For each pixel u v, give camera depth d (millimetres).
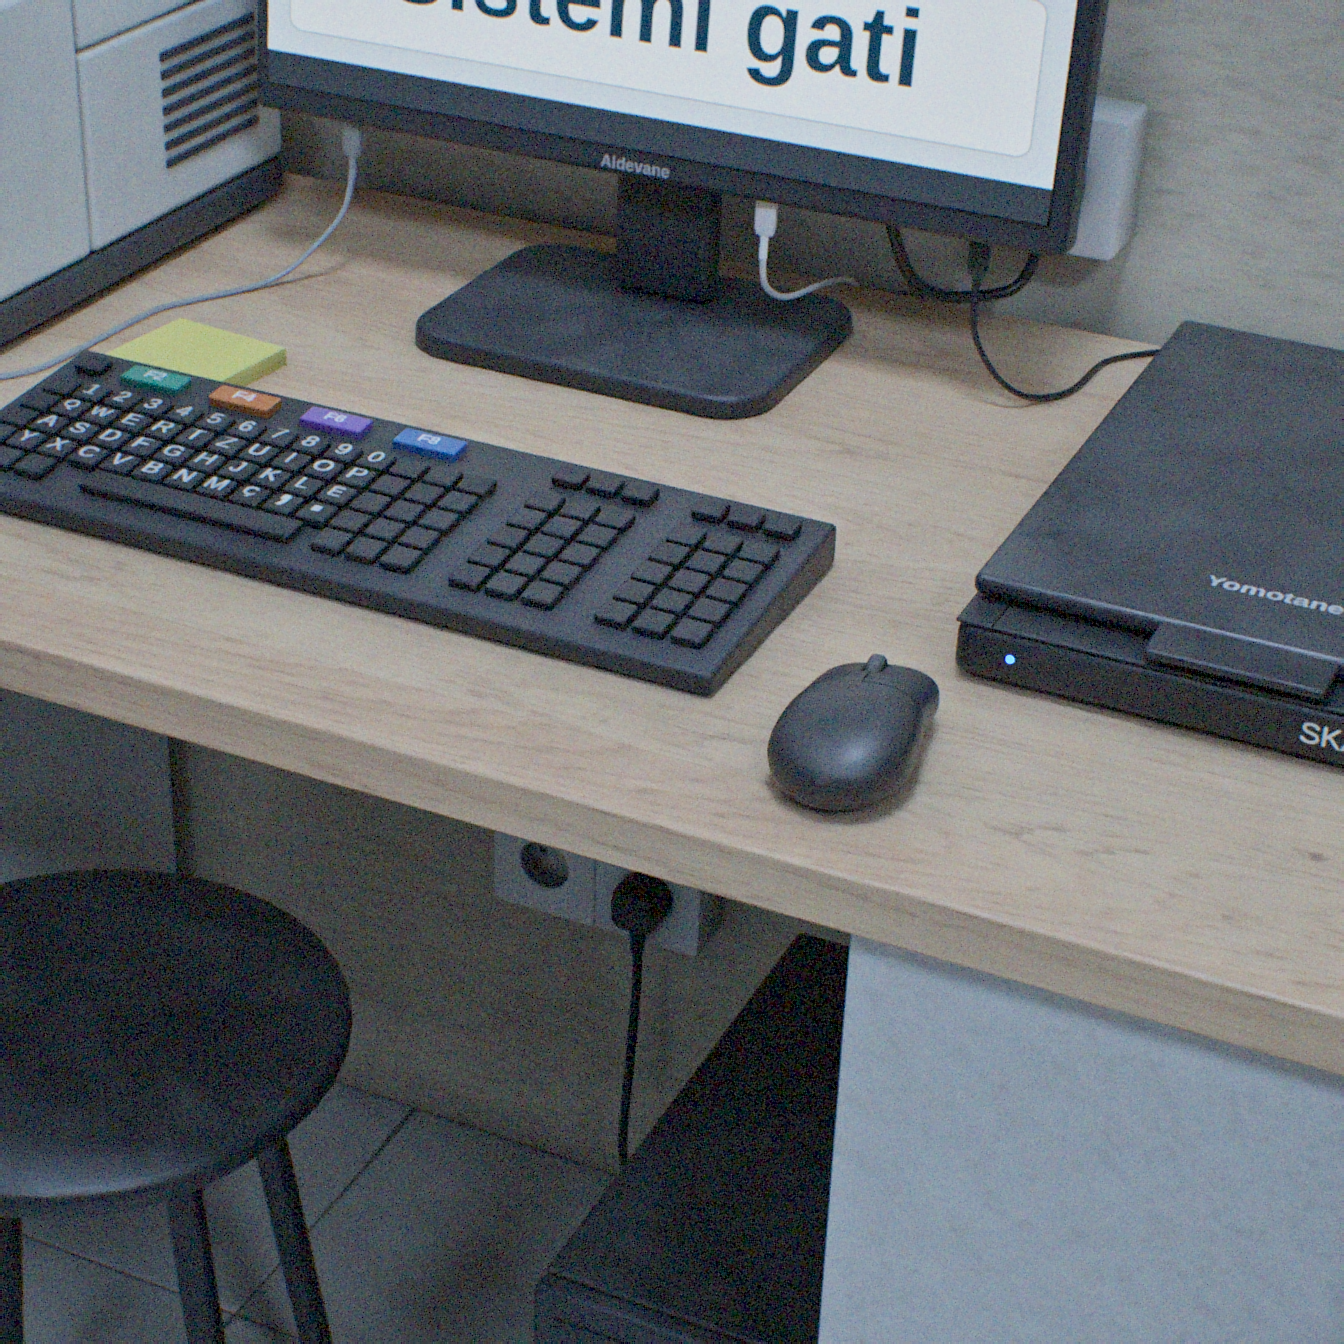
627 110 1500
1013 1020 1112
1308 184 1534
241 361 1495
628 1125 2086
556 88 1513
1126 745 1186
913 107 1429
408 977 2117
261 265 1647
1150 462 1335
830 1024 1698
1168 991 1048
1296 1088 1067
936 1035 1133
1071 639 1202
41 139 1499
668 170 1504
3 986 1539
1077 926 1065
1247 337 1479
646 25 1477
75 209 1543
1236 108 1532
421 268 1651
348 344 1546
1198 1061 1081
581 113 1512
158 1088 1464
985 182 1427
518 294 1582
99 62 1531
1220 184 1556
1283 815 1141
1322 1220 1090
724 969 1975
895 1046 1145
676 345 1524
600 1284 1487
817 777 1113
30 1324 1953
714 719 1195
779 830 1118
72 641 1237
